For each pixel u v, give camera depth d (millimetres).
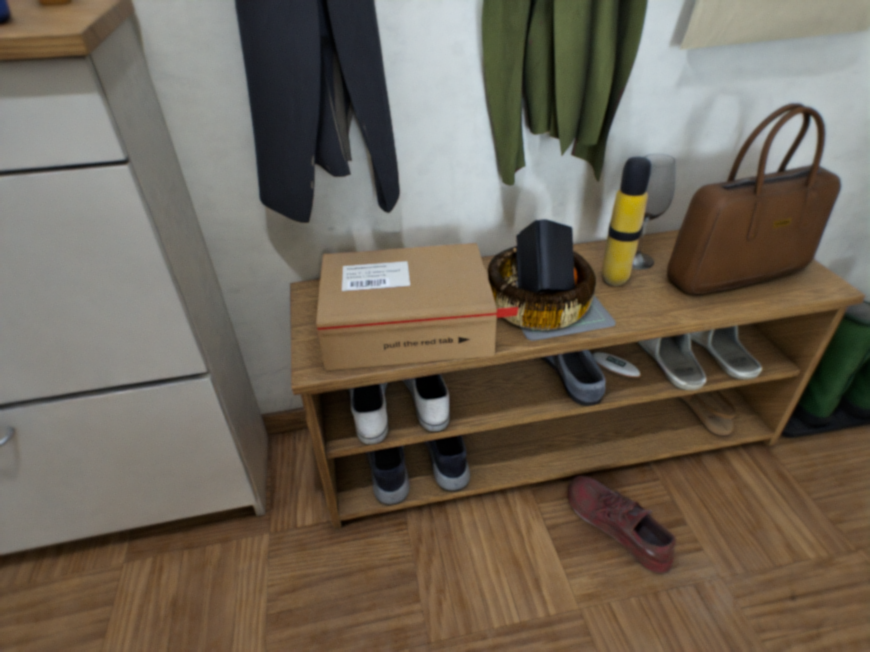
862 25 1095
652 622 1097
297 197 1022
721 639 1072
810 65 1174
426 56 1013
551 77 1018
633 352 1329
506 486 1299
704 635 1077
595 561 1193
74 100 708
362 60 886
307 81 883
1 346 891
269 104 930
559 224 1021
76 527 1172
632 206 1047
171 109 983
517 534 1245
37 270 828
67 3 791
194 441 1094
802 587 1143
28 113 707
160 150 920
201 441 1098
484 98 1078
